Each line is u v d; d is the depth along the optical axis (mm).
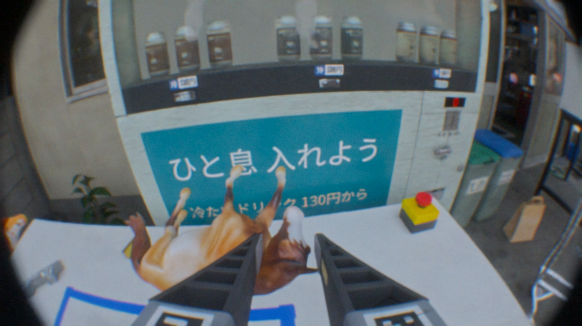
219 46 447
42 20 666
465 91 539
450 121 570
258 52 536
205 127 483
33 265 304
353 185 614
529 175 1794
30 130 951
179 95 437
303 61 529
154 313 50
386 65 481
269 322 325
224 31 439
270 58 547
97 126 1091
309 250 128
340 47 517
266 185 572
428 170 639
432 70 499
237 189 564
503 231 1235
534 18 2154
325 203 626
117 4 348
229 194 216
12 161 807
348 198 632
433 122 566
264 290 115
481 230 1294
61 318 224
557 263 797
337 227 524
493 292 303
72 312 253
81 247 422
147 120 452
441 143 602
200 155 509
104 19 332
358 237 492
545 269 559
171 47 491
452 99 543
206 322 51
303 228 527
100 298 312
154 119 454
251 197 581
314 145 543
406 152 595
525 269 900
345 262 98
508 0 2423
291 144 532
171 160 503
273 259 124
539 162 2006
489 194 1248
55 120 995
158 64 439
